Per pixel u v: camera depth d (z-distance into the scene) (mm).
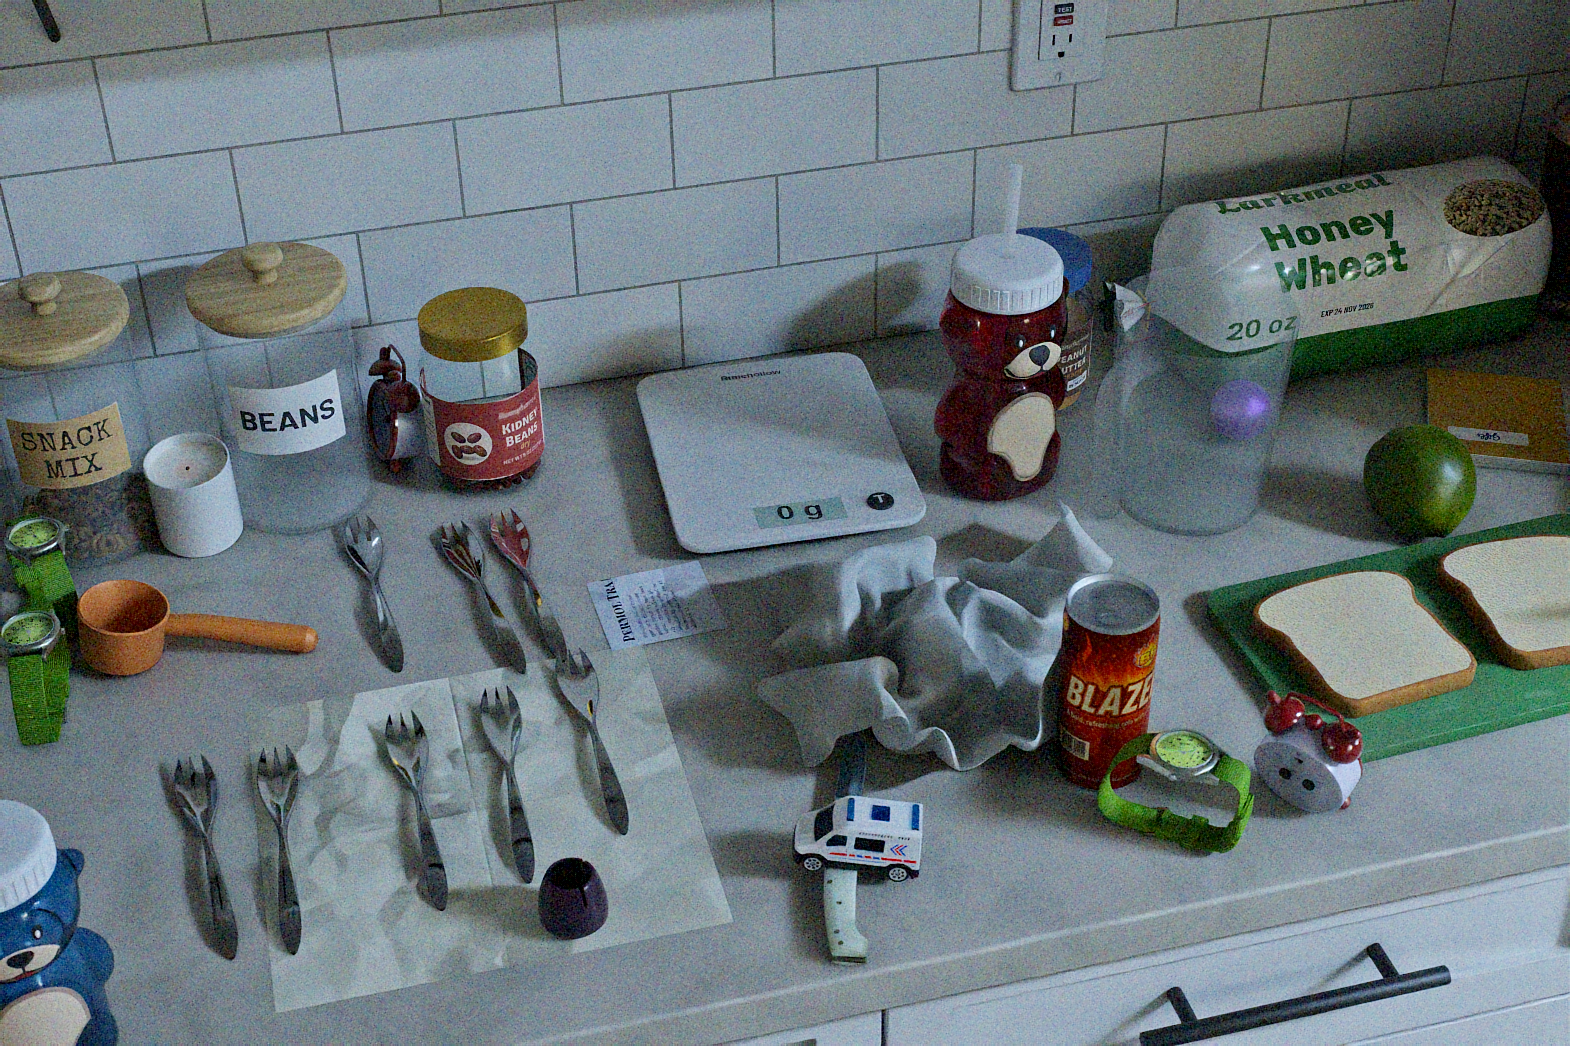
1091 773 1276
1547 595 1389
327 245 1536
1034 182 1652
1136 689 1242
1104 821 1265
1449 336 1639
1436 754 1305
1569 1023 1409
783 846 1253
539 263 1586
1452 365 1652
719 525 1473
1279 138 1685
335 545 1493
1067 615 1233
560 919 1185
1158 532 1489
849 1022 1231
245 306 1414
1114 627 1221
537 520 1512
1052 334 1451
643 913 1213
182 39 1428
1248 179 1699
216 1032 1149
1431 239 1590
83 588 1460
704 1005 1159
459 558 1475
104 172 1465
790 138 1580
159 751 1328
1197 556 1466
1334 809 1248
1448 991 1356
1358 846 1245
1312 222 1582
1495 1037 1397
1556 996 1392
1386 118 1699
